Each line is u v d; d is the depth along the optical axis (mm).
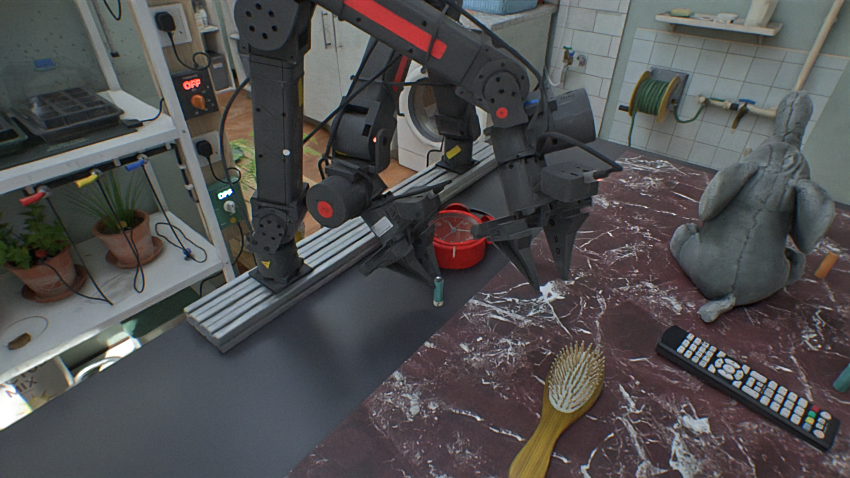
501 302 707
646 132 2332
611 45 2249
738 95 2009
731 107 2009
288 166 578
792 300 711
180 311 1364
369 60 616
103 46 1228
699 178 1020
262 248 642
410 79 2406
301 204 653
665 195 962
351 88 583
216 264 1308
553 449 519
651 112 2113
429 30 470
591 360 600
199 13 3591
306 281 704
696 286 736
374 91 604
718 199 638
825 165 1920
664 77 2158
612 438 529
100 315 1147
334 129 594
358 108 613
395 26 472
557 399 553
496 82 483
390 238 643
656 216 898
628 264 780
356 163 626
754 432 536
